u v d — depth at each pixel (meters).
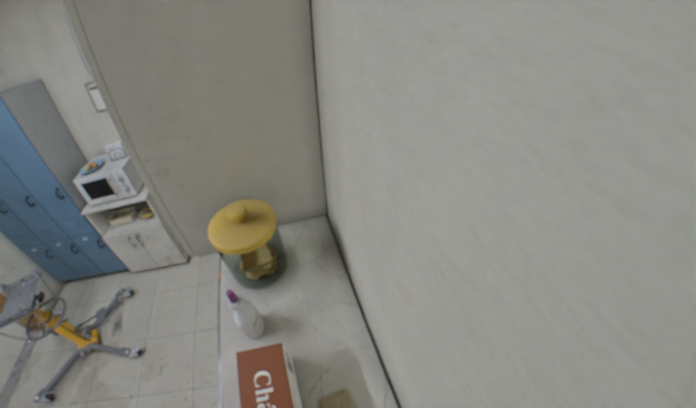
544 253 0.071
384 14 0.137
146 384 1.355
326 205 0.566
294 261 0.481
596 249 0.053
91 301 1.790
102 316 1.460
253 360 0.279
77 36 0.235
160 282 2.038
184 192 0.434
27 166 1.195
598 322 0.053
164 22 0.271
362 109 0.214
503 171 0.083
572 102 0.053
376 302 0.308
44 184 1.310
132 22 0.255
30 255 1.545
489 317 0.102
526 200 0.075
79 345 1.398
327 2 0.245
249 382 0.257
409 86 0.133
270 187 0.491
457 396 0.139
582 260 0.058
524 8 0.058
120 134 0.334
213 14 0.289
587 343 0.056
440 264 0.139
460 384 0.134
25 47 1.080
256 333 0.352
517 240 0.082
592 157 0.051
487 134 0.087
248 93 0.373
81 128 1.546
